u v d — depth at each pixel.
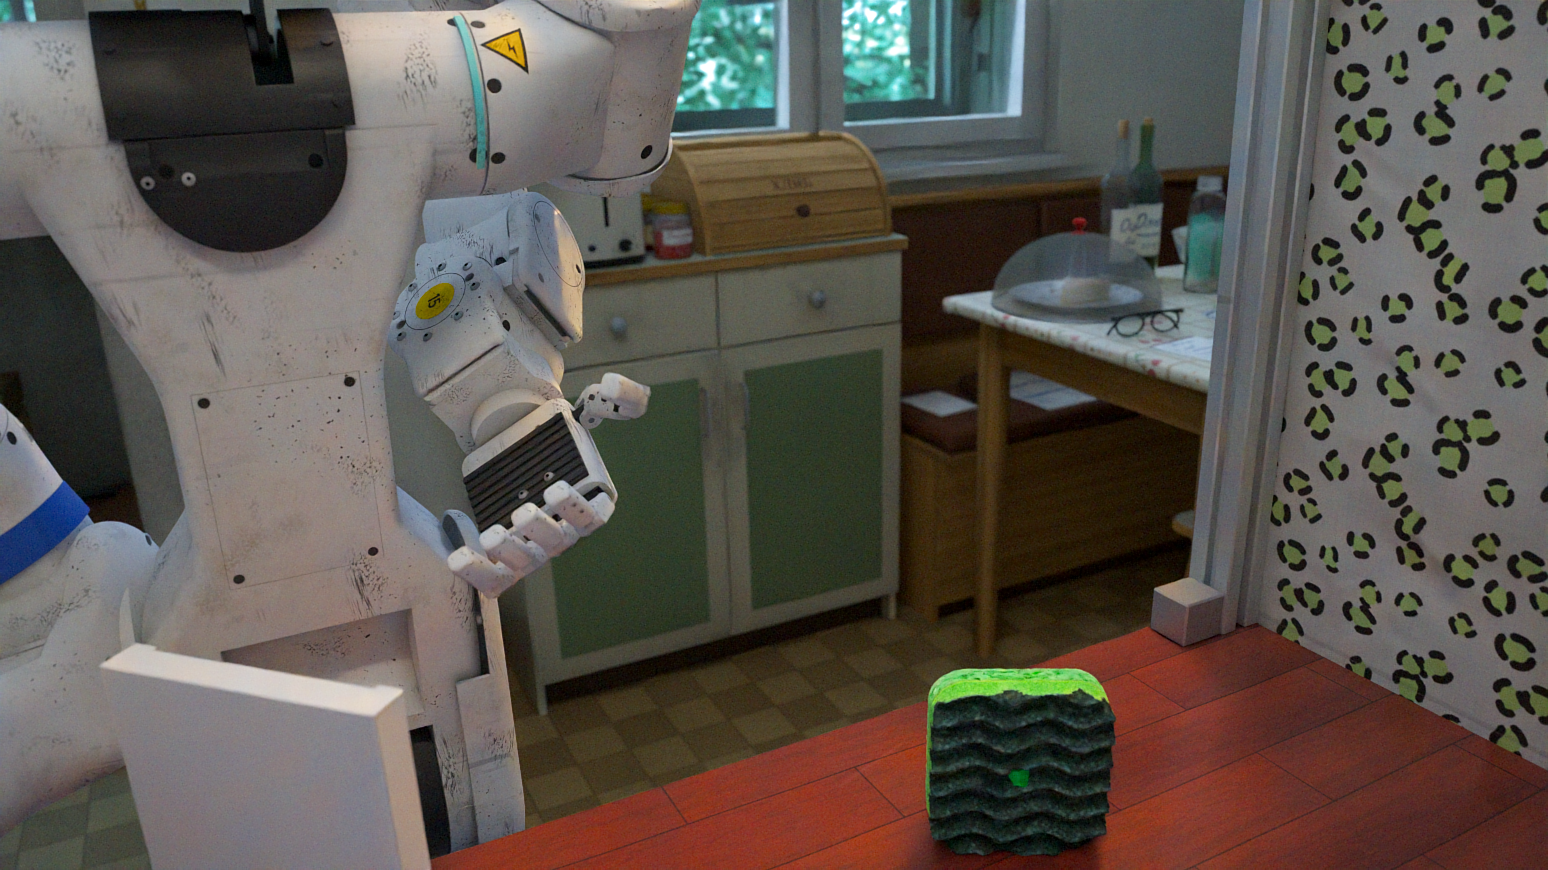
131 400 1.984
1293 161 0.778
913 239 2.547
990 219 2.626
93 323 3.327
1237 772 0.715
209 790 0.485
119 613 0.641
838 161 2.220
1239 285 0.815
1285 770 0.715
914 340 2.672
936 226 2.564
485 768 0.741
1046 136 2.778
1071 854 0.648
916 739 0.761
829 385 2.252
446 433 2.270
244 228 0.558
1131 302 1.934
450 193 0.632
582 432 0.679
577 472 0.644
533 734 2.131
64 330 3.297
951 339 2.719
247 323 0.585
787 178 2.153
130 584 0.661
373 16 0.594
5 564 0.624
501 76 0.602
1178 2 2.795
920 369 2.703
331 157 0.564
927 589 2.489
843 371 2.258
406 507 0.725
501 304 0.728
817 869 0.643
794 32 2.390
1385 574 0.786
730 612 2.310
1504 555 0.707
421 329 0.715
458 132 0.598
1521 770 0.705
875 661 2.352
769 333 2.162
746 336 2.142
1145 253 2.242
